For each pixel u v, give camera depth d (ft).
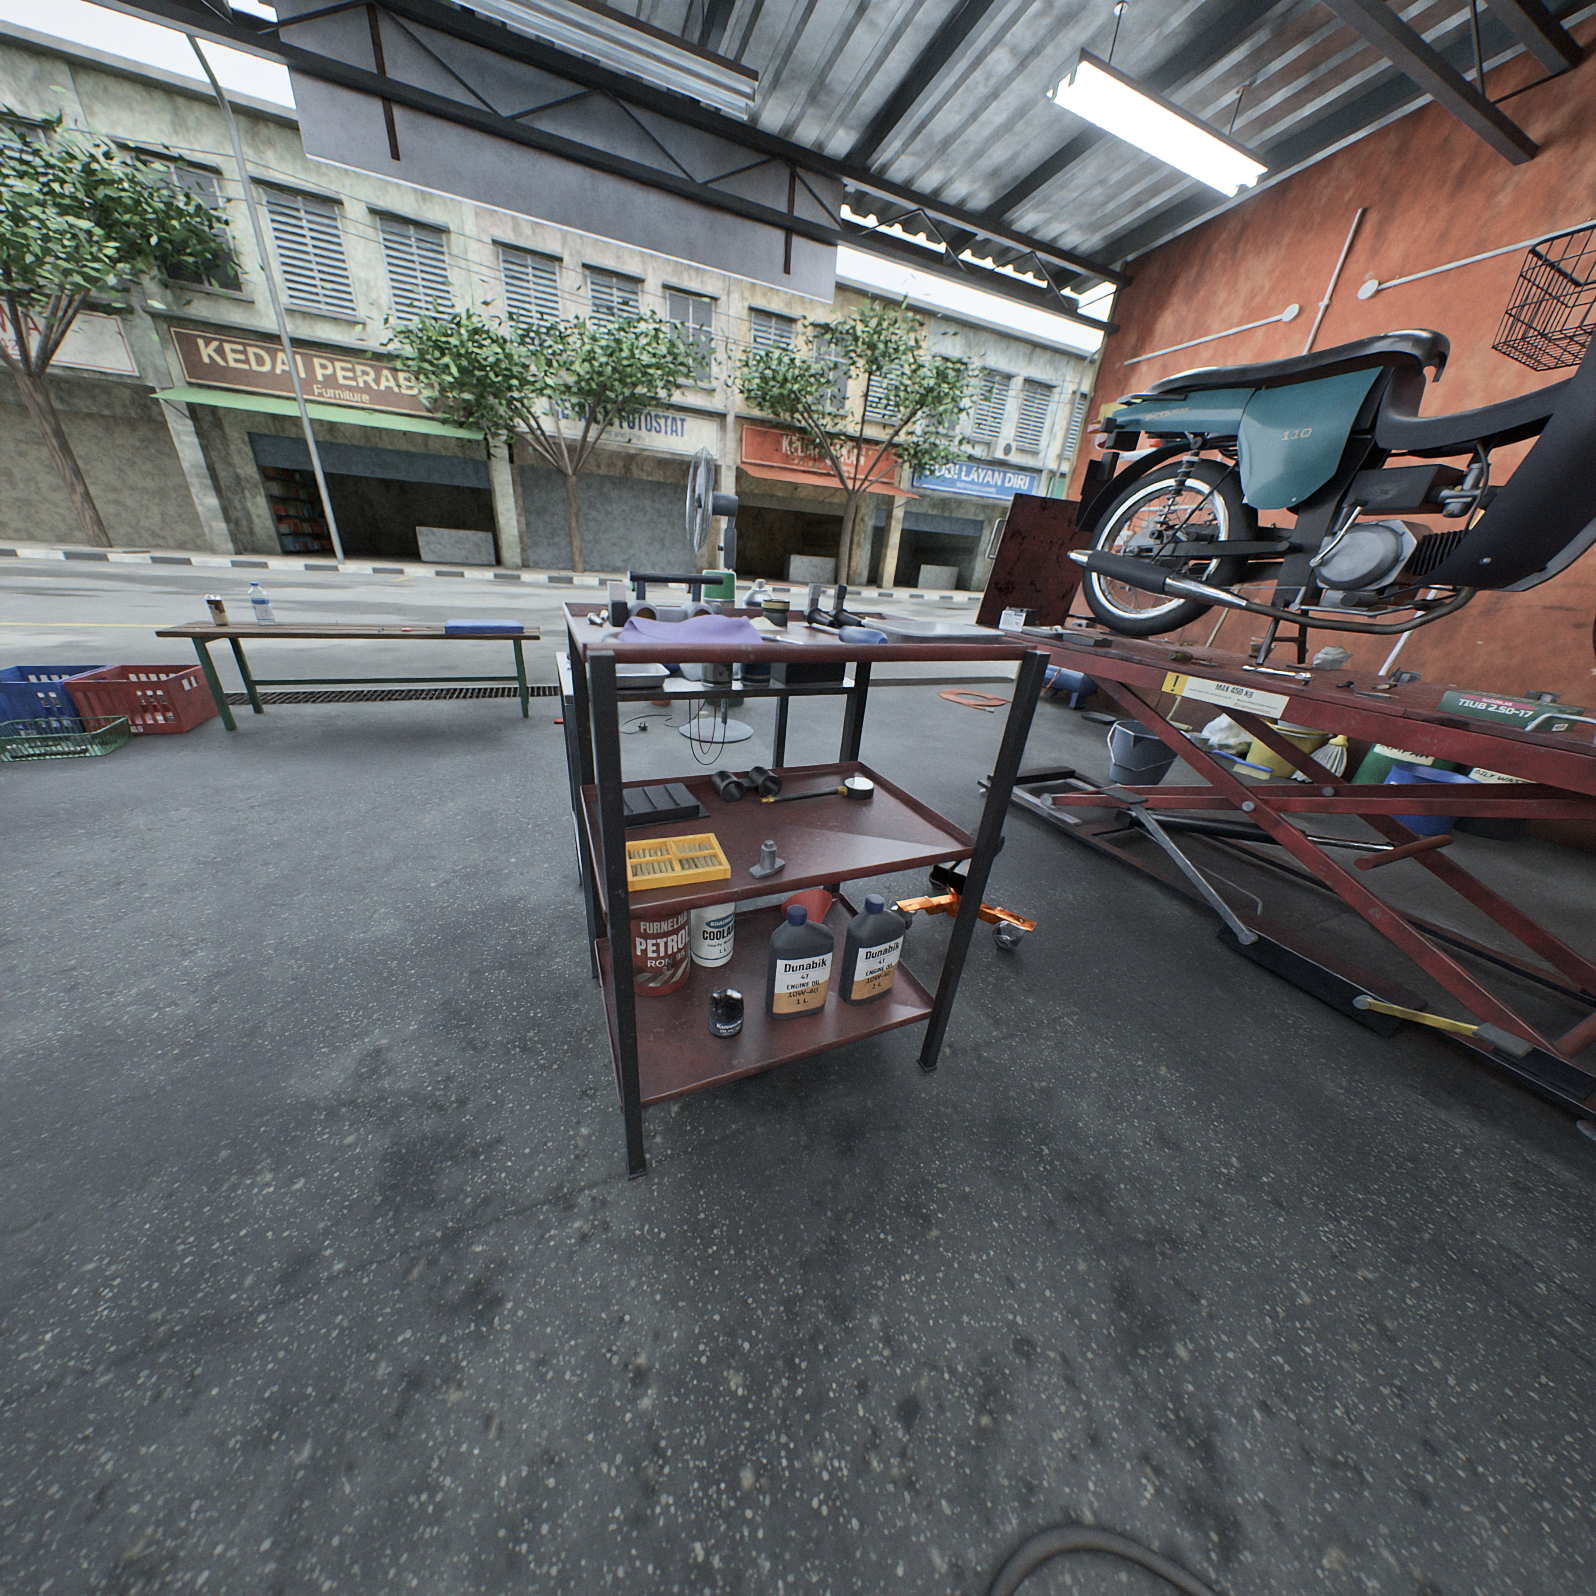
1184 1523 1.826
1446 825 7.331
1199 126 7.478
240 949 3.974
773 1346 2.168
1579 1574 1.784
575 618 2.632
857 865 2.660
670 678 3.606
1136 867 5.737
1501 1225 2.779
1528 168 7.099
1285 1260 2.568
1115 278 11.555
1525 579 4.148
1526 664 7.514
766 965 3.632
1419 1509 1.889
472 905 4.628
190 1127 2.794
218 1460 1.813
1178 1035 3.812
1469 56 6.865
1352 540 4.381
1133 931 4.917
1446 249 7.782
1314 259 9.057
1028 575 7.518
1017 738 2.462
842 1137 2.975
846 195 9.710
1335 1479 1.940
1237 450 5.482
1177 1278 2.472
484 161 7.578
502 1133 2.872
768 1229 2.544
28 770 6.415
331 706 9.466
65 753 6.779
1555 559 4.035
